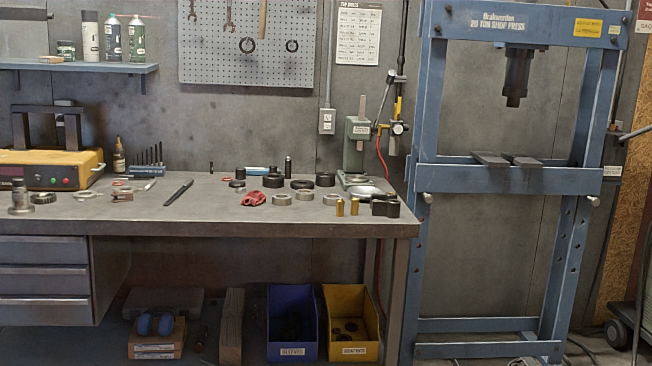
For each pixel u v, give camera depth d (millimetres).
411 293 2519
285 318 2658
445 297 3004
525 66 2313
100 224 1967
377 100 2669
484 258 2965
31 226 1941
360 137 2457
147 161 2547
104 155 2598
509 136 2792
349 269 2896
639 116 2839
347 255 2873
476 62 2670
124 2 2425
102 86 2512
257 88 2591
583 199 2485
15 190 1948
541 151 2833
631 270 3089
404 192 2812
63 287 2047
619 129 2788
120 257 2450
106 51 2349
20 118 2314
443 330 2802
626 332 2893
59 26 2422
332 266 2881
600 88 2350
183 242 2757
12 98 2483
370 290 2853
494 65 2684
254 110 2618
